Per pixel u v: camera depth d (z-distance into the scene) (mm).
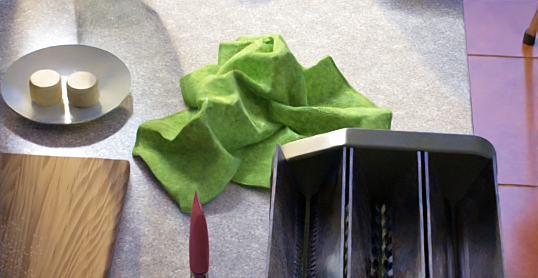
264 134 1304
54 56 1393
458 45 1439
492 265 969
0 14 1463
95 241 1186
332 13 1478
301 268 1013
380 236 1096
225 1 1490
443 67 1410
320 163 1054
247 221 1232
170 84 1379
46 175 1248
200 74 1359
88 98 1334
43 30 1443
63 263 1165
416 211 998
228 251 1203
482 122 2638
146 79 1384
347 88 1373
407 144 1044
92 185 1239
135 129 1325
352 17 1473
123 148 1304
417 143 1045
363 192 1040
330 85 1367
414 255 970
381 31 1455
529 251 2376
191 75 1364
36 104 1344
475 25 2878
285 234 1003
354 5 1490
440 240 1003
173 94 1367
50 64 1387
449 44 1440
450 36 1451
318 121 1308
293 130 1317
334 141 1051
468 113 1354
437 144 1045
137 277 1177
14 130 1320
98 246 1181
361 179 1044
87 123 1330
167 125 1309
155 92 1369
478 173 1052
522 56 2799
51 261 1166
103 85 1368
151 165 1271
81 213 1211
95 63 1388
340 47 1432
